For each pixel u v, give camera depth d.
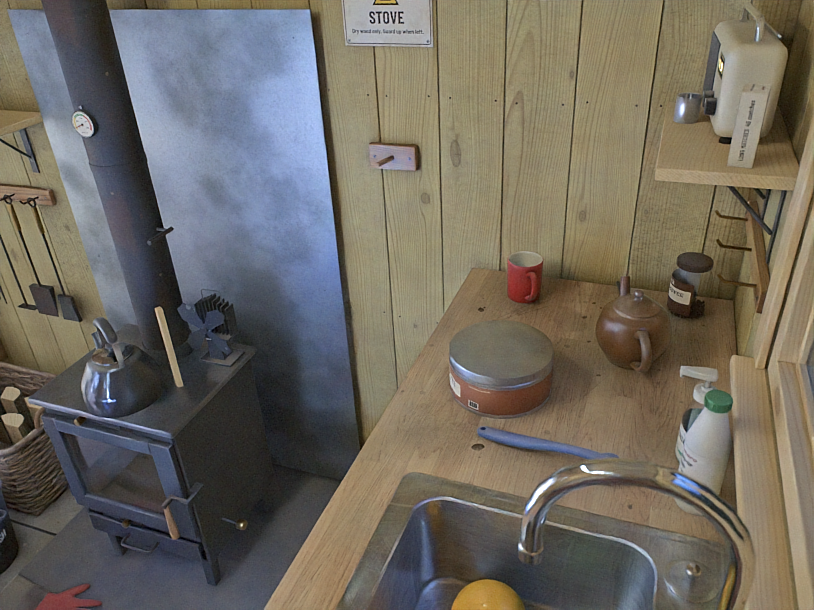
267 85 1.628
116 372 1.641
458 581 1.113
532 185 1.554
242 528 1.872
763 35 1.071
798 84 1.118
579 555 0.999
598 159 1.472
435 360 1.361
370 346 1.973
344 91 1.601
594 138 1.452
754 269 1.163
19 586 1.995
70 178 2.014
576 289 1.578
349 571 0.940
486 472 1.089
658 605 0.870
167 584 1.984
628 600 0.992
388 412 1.229
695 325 1.425
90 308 2.337
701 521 0.985
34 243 2.270
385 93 1.568
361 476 1.095
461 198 1.633
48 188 2.115
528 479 1.072
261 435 2.045
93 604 1.927
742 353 1.276
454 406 1.235
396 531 0.993
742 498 0.826
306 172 1.712
